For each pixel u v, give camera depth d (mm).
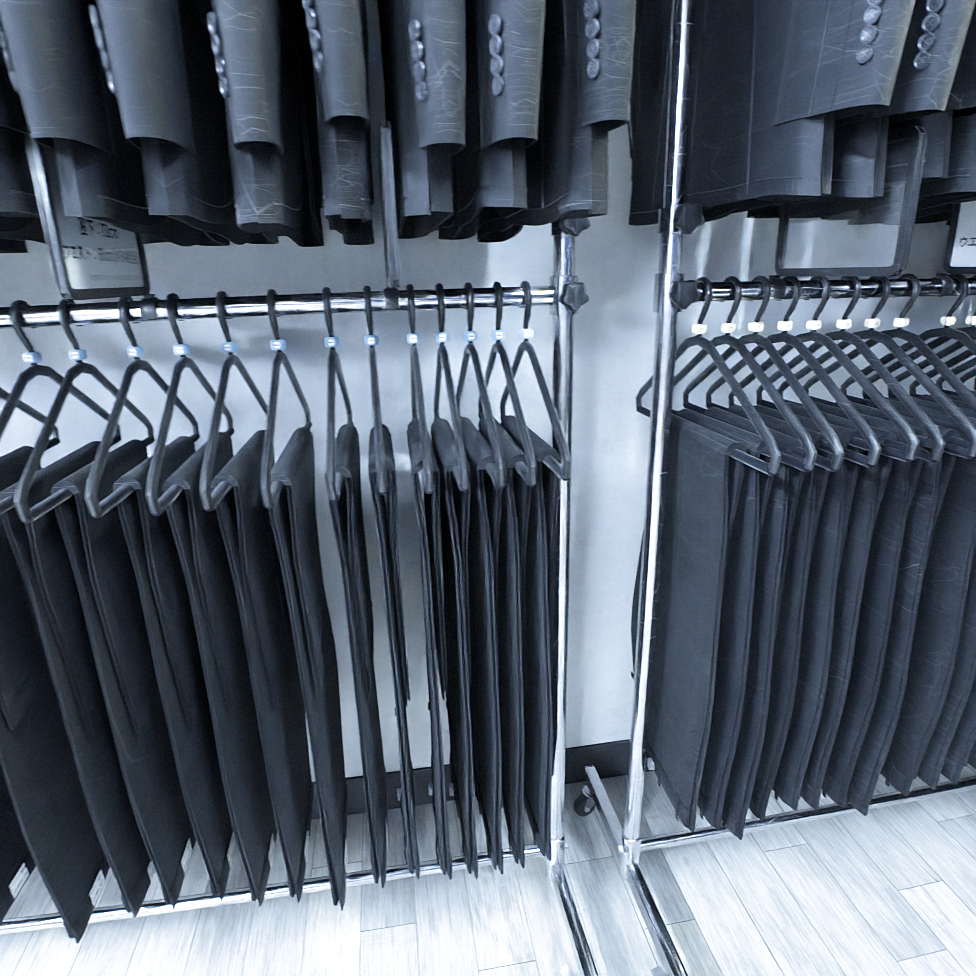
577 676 1412
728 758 964
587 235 1112
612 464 1261
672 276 820
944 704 1026
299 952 1126
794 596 903
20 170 530
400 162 594
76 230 586
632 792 1107
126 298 756
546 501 838
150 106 470
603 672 1420
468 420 981
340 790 1077
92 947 1135
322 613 973
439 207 565
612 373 1201
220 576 840
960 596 936
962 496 917
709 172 765
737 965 1082
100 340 1042
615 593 1358
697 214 764
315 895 1236
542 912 1191
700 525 891
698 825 1371
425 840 1356
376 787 955
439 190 562
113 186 549
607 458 1255
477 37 537
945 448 797
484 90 544
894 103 571
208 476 656
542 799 938
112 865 875
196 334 1063
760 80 664
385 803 1081
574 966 1092
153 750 897
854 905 1178
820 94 577
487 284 1113
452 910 1200
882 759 1014
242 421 1121
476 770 1121
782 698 948
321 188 927
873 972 1057
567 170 580
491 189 570
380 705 1355
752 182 692
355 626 835
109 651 794
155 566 762
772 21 636
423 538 797
